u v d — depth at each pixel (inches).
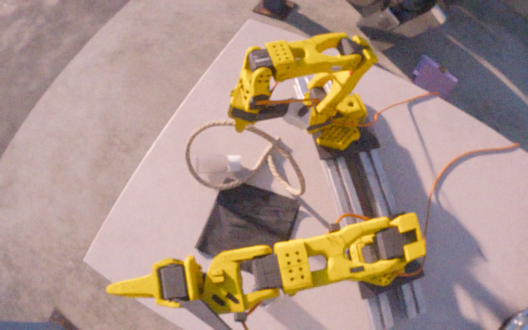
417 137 27.42
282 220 24.27
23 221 53.56
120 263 22.88
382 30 64.80
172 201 24.98
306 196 25.21
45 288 48.43
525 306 20.44
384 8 60.74
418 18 56.57
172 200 25.01
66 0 83.05
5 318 44.74
